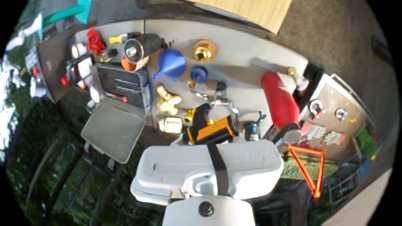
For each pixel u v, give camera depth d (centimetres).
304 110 53.1
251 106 47.4
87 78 55.7
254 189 12.3
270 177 11.3
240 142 18.0
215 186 12.9
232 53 36.7
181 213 7.6
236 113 51.7
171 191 12.9
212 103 48.5
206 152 16.9
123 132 55.3
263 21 26.5
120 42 41.2
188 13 87.8
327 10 39.7
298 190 227.1
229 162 14.9
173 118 61.7
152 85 53.7
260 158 14.5
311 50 73.7
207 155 16.3
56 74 74.6
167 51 40.4
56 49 62.1
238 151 16.2
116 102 62.9
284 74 35.3
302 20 60.9
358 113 35.2
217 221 6.5
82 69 45.3
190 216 7.1
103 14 94.3
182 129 68.0
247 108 48.6
